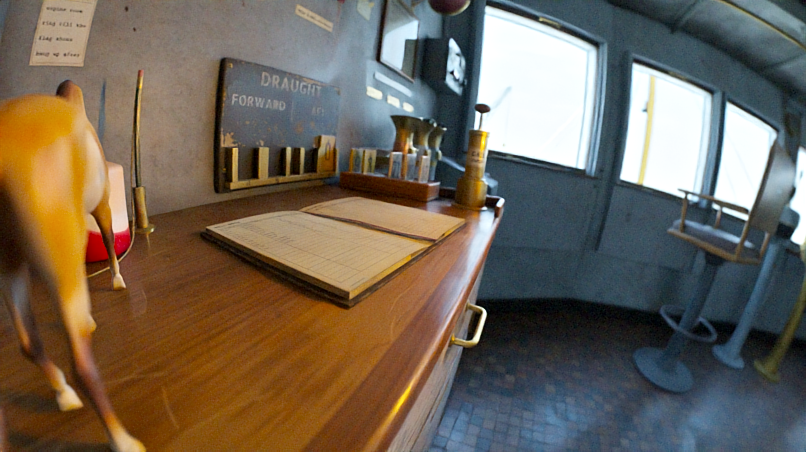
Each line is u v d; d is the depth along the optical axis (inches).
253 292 7.59
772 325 46.41
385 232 13.79
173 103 12.77
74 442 1.98
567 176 61.18
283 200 19.38
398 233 13.72
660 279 65.60
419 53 41.32
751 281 49.88
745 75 37.60
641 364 49.93
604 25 51.70
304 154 23.90
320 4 20.32
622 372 49.31
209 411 3.68
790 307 40.82
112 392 3.21
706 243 35.86
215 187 17.26
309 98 22.47
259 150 18.48
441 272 10.42
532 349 59.22
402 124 30.90
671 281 64.36
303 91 21.58
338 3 22.19
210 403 3.84
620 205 62.87
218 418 3.61
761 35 21.89
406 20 34.40
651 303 68.13
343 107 28.06
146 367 4.08
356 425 4.06
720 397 33.96
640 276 67.74
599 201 67.15
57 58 5.78
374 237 12.44
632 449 29.99
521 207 62.50
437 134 40.68
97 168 2.99
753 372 36.81
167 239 10.26
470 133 21.97
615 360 53.67
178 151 14.05
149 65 10.55
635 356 53.33
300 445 3.52
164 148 13.13
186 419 3.38
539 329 67.28
